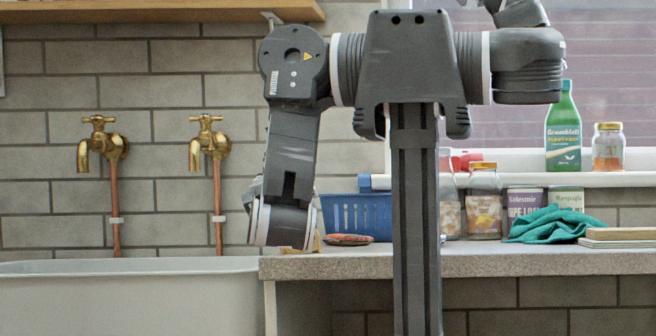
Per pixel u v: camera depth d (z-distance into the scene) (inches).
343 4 81.27
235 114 81.65
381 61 48.71
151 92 81.17
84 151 74.25
